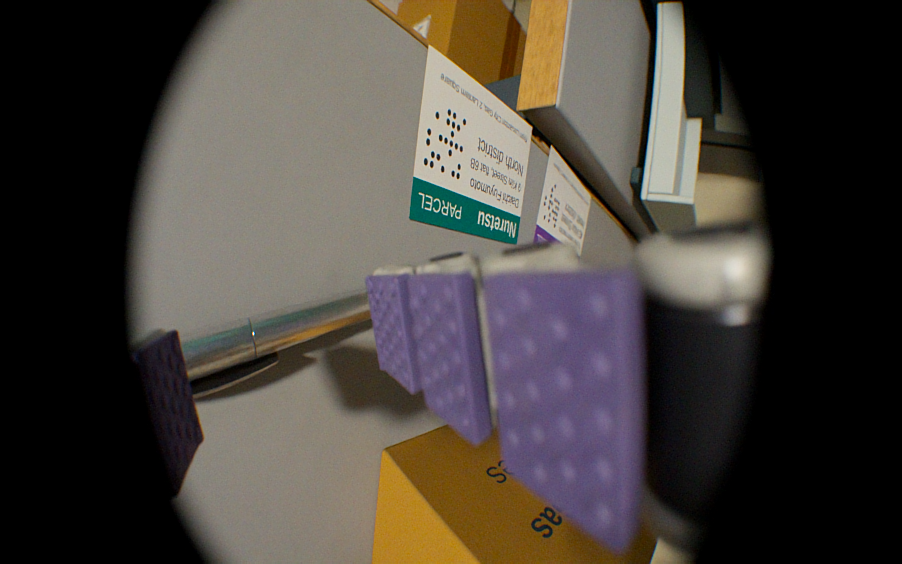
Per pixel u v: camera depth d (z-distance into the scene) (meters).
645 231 0.416
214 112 0.080
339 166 0.111
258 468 0.105
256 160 0.091
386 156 0.125
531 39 0.191
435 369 0.053
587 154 0.232
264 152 0.092
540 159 0.209
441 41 0.528
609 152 0.252
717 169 0.561
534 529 0.116
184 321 0.083
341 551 0.139
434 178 0.143
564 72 0.179
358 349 0.130
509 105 0.258
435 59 0.132
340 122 0.109
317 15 0.095
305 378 0.115
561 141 0.223
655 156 0.267
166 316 0.078
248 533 0.105
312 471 0.122
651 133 0.270
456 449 0.159
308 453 0.120
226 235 0.088
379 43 0.113
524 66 0.195
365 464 0.142
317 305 0.105
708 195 0.576
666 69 0.258
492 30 0.586
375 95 0.116
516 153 0.187
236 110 0.084
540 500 0.134
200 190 0.081
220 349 0.082
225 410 0.095
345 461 0.134
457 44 0.529
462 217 0.161
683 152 0.430
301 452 0.117
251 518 0.105
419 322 0.055
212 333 0.082
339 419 0.128
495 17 0.586
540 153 0.208
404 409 0.155
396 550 0.135
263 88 0.088
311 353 0.115
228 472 0.097
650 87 0.330
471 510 0.121
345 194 0.115
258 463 0.105
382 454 0.146
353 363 0.129
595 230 0.305
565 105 0.185
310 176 0.104
